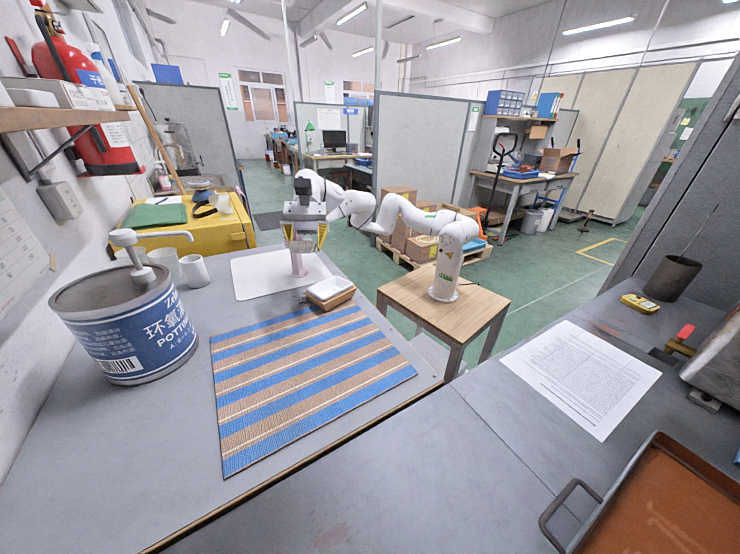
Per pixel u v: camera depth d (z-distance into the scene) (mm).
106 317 437
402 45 9798
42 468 394
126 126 1591
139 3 5025
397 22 7712
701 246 844
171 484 382
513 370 579
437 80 9294
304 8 6963
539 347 641
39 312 543
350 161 4455
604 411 501
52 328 566
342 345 621
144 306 470
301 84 8687
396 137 2558
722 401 510
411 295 1087
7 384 435
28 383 473
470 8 6606
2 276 480
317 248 626
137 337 477
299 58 8306
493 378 559
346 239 3205
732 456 439
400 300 1054
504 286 2382
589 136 3877
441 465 414
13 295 491
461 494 382
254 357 582
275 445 427
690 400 527
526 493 386
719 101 751
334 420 470
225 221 1080
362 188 5015
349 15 5133
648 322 738
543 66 6480
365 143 5027
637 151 3486
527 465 418
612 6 5238
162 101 2334
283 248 1082
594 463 423
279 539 336
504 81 7356
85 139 804
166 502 364
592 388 545
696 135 800
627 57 5233
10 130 252
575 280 2515
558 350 635
